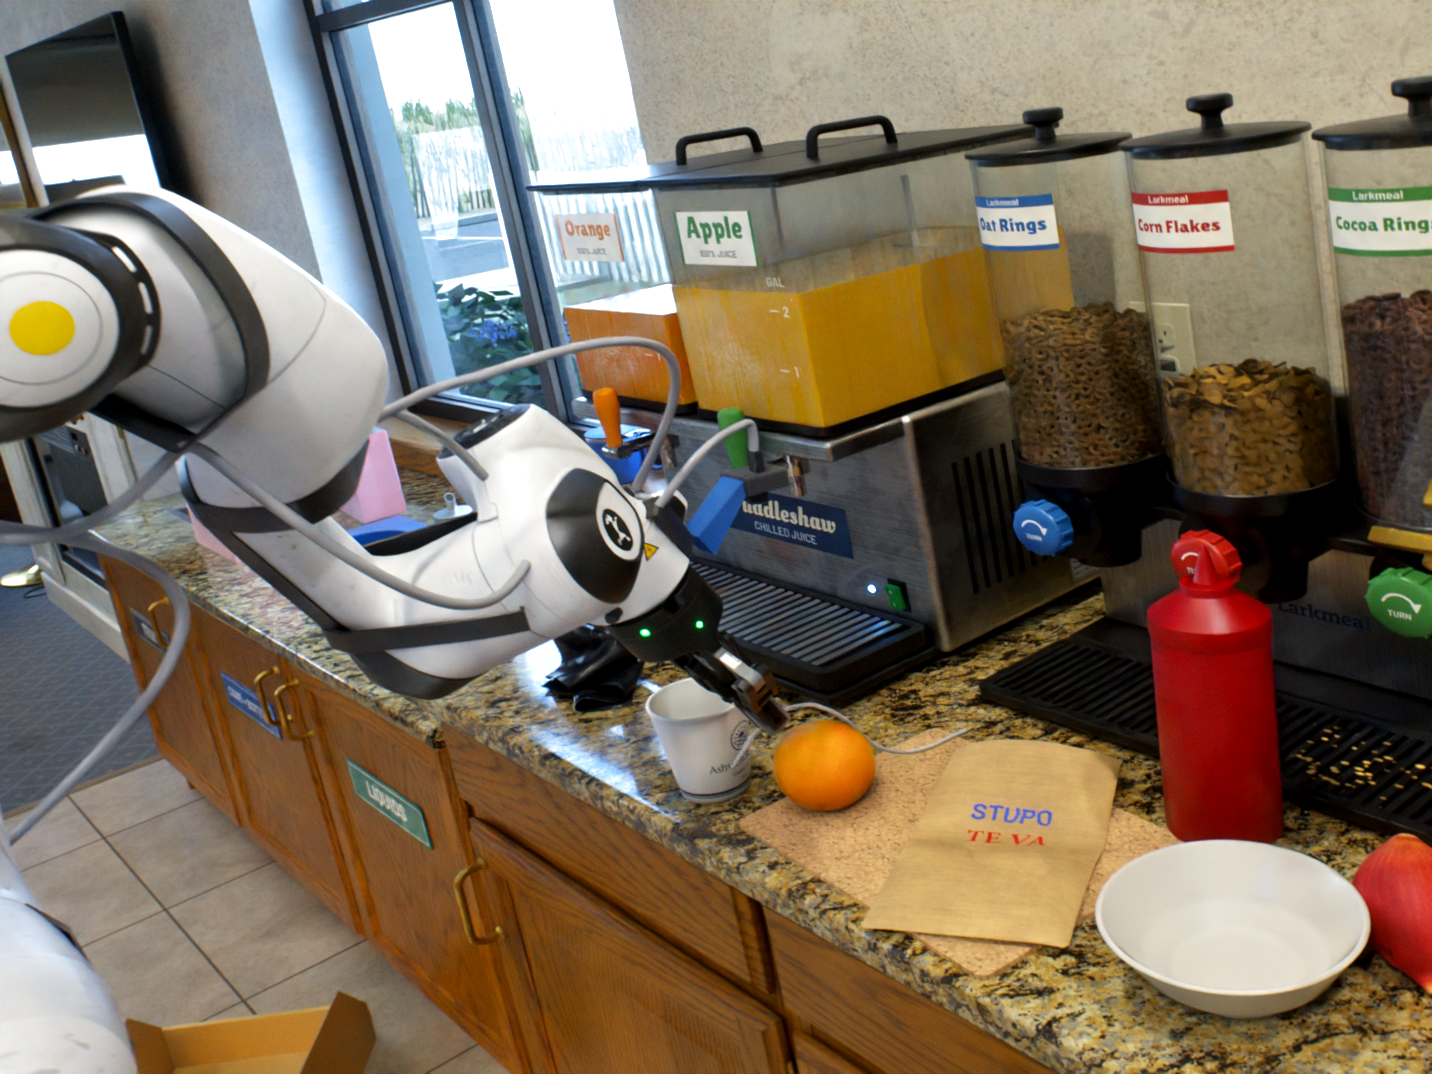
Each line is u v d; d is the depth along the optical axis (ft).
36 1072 1.637
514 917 4.861
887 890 3.137
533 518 2.739
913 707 4.077
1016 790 3.436
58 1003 1.715
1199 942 2.829
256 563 2.524
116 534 9.065
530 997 4.933
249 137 10.353
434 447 9.245
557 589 2.698
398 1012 7.221
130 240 2.040
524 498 2.794
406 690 2.764
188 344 2.092
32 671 12.831
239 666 7.703
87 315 1.760
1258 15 4.135
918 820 3.450
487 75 8.394
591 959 4.434
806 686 4.120
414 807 6.139
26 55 13.178
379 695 5.957
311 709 6.850
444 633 2.701
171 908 8.499
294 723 7.114
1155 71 4.449
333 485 2.439
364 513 8.562
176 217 2.087
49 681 12.525
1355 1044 2.540
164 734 9.677
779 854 3.403
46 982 1.746
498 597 2.533
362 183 10.069
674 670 4.555
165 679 2.361
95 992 1.792
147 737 11.043
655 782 3.836
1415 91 2.920
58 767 10.706
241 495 2.359
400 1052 6.909
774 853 3.410
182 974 7.803
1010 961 2.876
